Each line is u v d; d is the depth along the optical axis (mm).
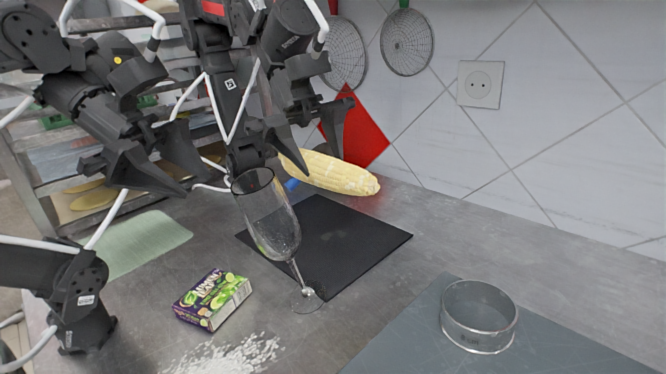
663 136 486
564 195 610
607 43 492
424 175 819
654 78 471
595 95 525
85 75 404
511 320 404
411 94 761
